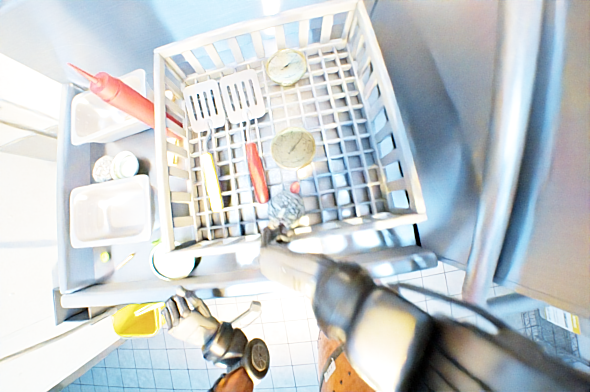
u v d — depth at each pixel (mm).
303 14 274
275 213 310
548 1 99
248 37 369
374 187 327
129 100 240
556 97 108
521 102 117
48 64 319
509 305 187
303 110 356
